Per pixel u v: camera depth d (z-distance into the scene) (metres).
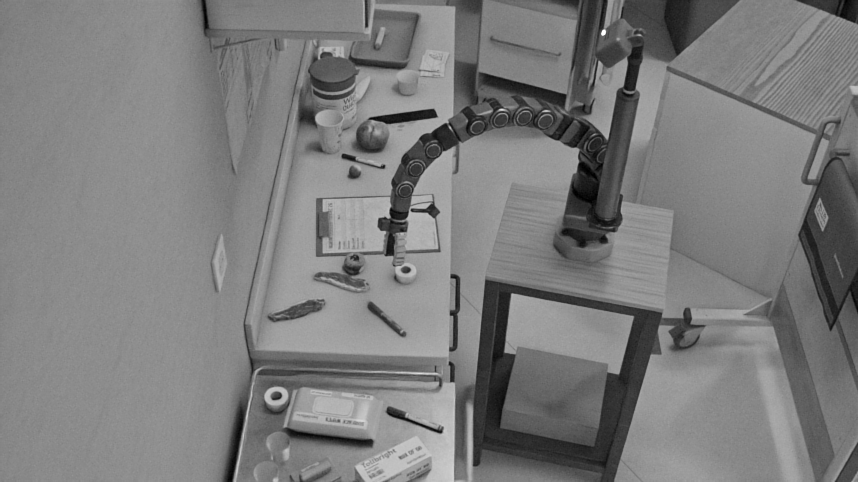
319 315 2.402
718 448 3.217
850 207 2.581
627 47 2.049
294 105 2.864
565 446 3.037
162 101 1.522
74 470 1.183
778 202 3.441
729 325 3.429
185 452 1.745
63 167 1.119
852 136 2.739
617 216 2.430
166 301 1.591
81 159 1.177
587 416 2.996
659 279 2.546
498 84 4.479
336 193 2.726
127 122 1.351
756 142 3.363
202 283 1.842
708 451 3.208
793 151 3.286
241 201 2.190
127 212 1.368
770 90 3.334
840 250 2.617
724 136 3.435
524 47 4.154
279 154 2.698
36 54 1.025
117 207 1.323
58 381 1.125
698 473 3.146
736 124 3.375
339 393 2.150
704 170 3.574
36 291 1.053
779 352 3.518
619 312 2.521
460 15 5.122
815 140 2.875
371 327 2.378
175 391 1.665
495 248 2.616
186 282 1.720
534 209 2.730
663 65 4.831
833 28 3.645
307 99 3.039
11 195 0.979
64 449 1.148
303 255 2.550
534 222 2.692
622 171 2.306
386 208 2.678
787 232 3.487
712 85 3.350
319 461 2.064
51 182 1.085
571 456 3.025
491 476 3.129
